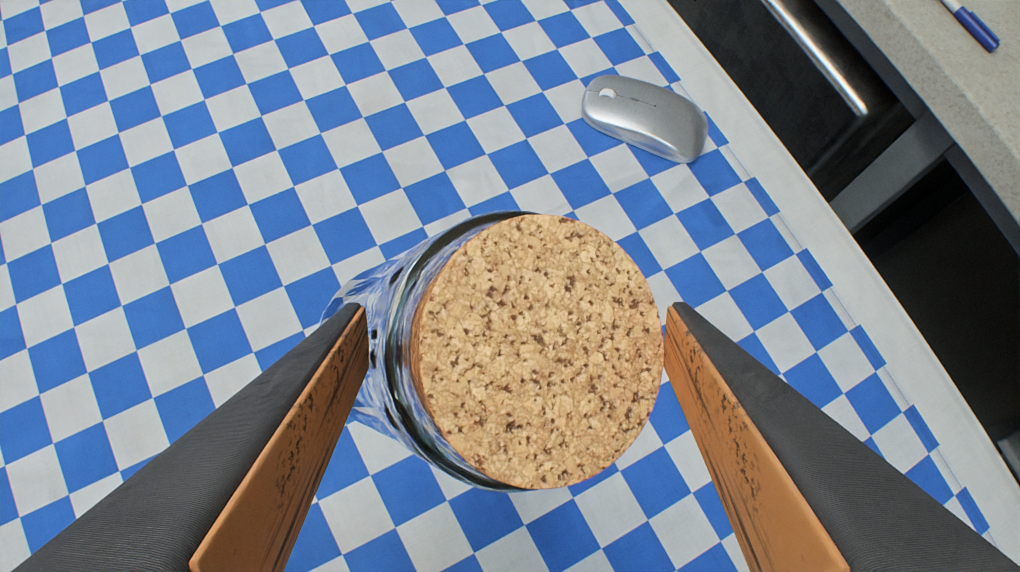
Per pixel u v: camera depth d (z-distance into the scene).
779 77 0.623
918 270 1.227
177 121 0.513
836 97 0.570
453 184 0.514
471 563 0.409
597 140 0.543
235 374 0.440
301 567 0.398
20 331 0.435
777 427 0.094
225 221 0.483
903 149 0.532
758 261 0.514
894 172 0.550
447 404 0.133
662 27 0.604
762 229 0.526
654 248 0.509
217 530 0.075
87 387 0.426
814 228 0.533
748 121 0.570
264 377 0.114
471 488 0.427
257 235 0.481
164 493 0.080
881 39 0.476
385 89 0.543
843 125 0.576
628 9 0.609
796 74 0.602
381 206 0.500
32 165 0.486
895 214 1.228
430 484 0.426
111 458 0.410
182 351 0.443
